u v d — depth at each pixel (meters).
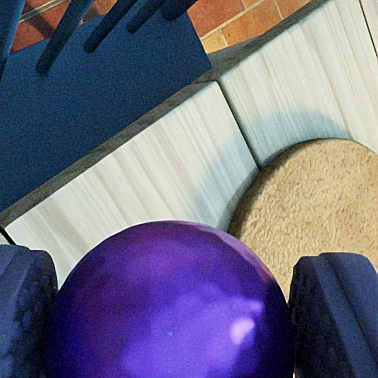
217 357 0.058
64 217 0.214
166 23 0.581
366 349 0.056
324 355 0.064
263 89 0.277
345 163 0.309
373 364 0.054
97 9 0.985
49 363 0.066
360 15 0.323
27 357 0.069
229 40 1.193
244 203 0.270
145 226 0.074
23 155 0.495
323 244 0.303
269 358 0.063
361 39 0.326
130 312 0.059
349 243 0.318
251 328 0.062
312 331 0.068
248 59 0.269
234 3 1.192
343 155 0.307
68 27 0.374
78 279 0.068
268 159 0.284
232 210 0.271
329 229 0.305
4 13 0.270
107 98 0.545
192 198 0.254
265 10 1.254
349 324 0.060
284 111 0.289
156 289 0.061
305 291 0.075
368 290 0.065
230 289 0.063
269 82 0.279
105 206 0.225
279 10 1.285
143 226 0.074
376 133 0.345
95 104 0.537
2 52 0.334
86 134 0.533
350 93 0.324
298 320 0.078
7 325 0.061
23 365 0.066
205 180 0.258
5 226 0.201
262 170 0.281
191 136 0.250
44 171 0.510
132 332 0.058
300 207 0.287
